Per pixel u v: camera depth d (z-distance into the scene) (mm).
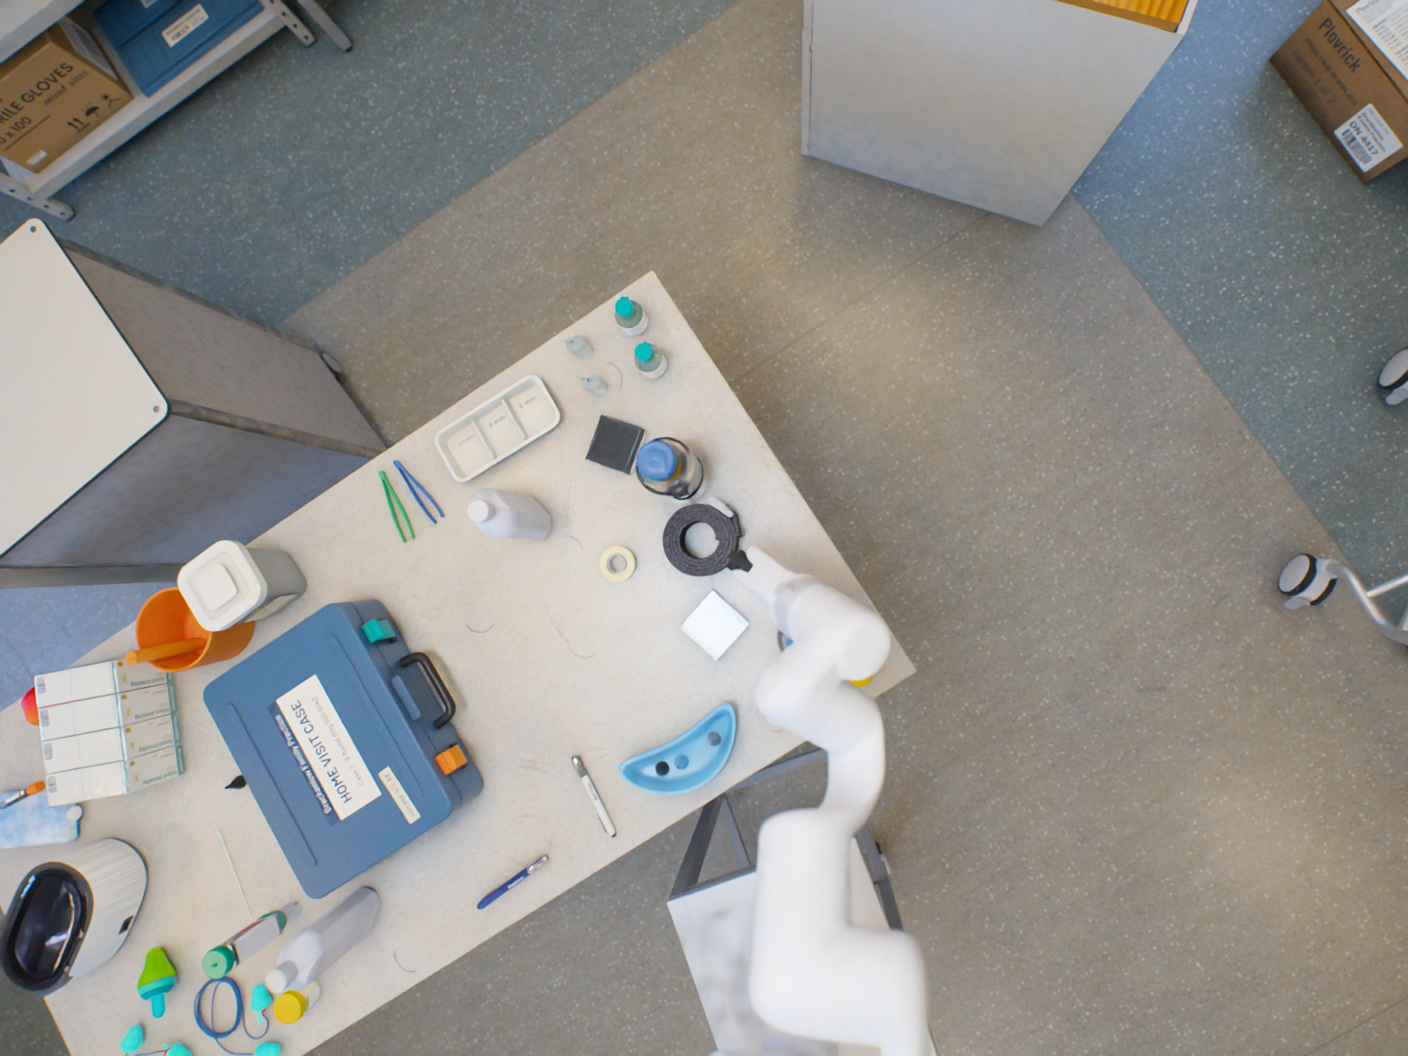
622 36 2206
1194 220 1987
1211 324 1964
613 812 1263
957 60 1533
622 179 2177
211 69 2214
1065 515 1975
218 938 1328
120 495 1456
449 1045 2068
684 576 1275
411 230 2242
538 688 1292
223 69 2234
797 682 821
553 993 2045
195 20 2183
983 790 1953
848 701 846
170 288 1651
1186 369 1964
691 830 2032
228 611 1213
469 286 2209
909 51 1559
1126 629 1939
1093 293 2004
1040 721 1948
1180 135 2005
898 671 1225
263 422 1597
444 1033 2072
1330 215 1949
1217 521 1931
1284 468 1921
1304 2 1991
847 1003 644
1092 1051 1883
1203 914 1874
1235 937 1863
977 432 2015
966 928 1936
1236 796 1883
